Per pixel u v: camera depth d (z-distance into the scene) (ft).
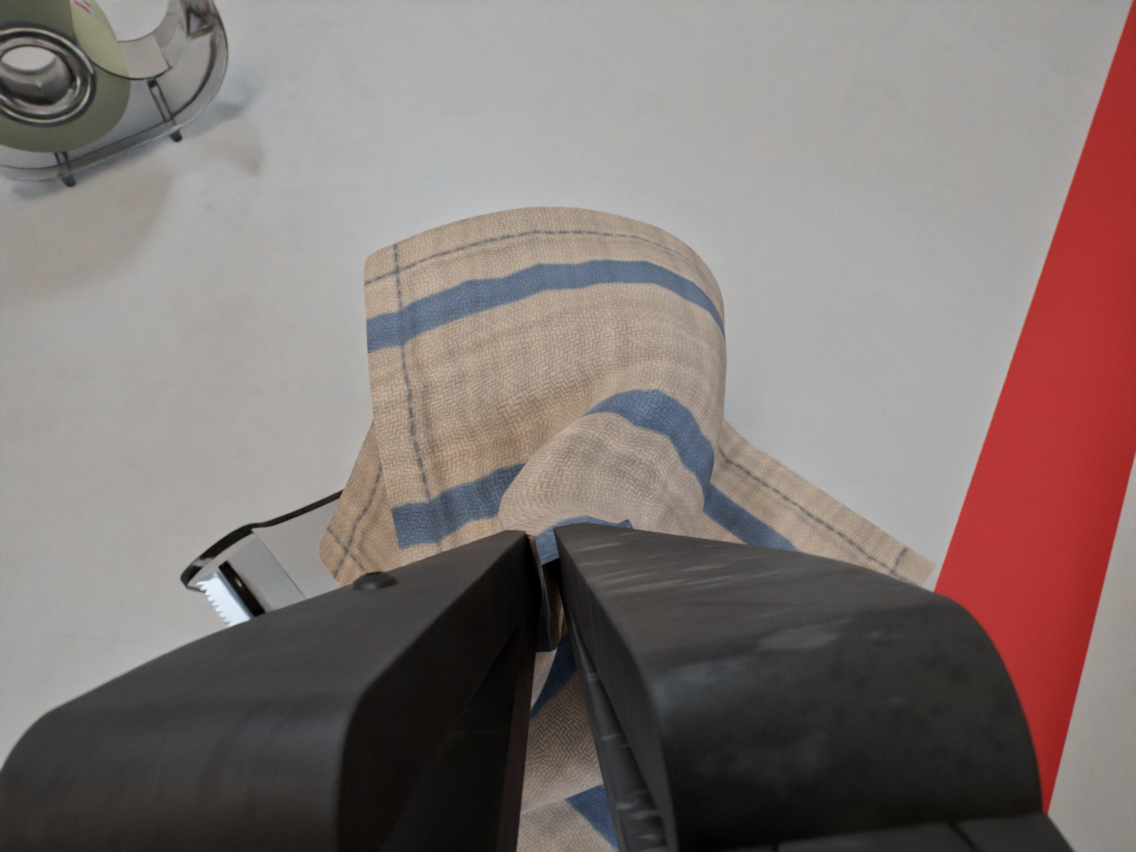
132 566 0.712
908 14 0.977
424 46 1.027
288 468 0.747
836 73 0.938
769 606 0.173
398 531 0.471
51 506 0.749
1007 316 0.759
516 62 0.997
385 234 0.877
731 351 0.766
